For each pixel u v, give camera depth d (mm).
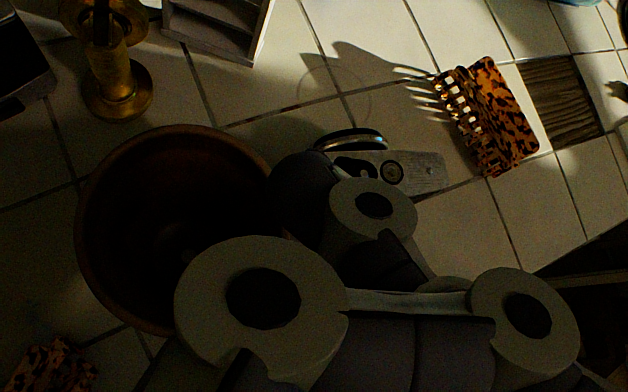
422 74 388
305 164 120
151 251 279
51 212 256
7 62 204
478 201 407
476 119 377
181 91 296
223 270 56
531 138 368
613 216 496
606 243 1654
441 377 61
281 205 122
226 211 277
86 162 267
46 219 254
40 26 252
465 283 108
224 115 310
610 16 532
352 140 270
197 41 293
